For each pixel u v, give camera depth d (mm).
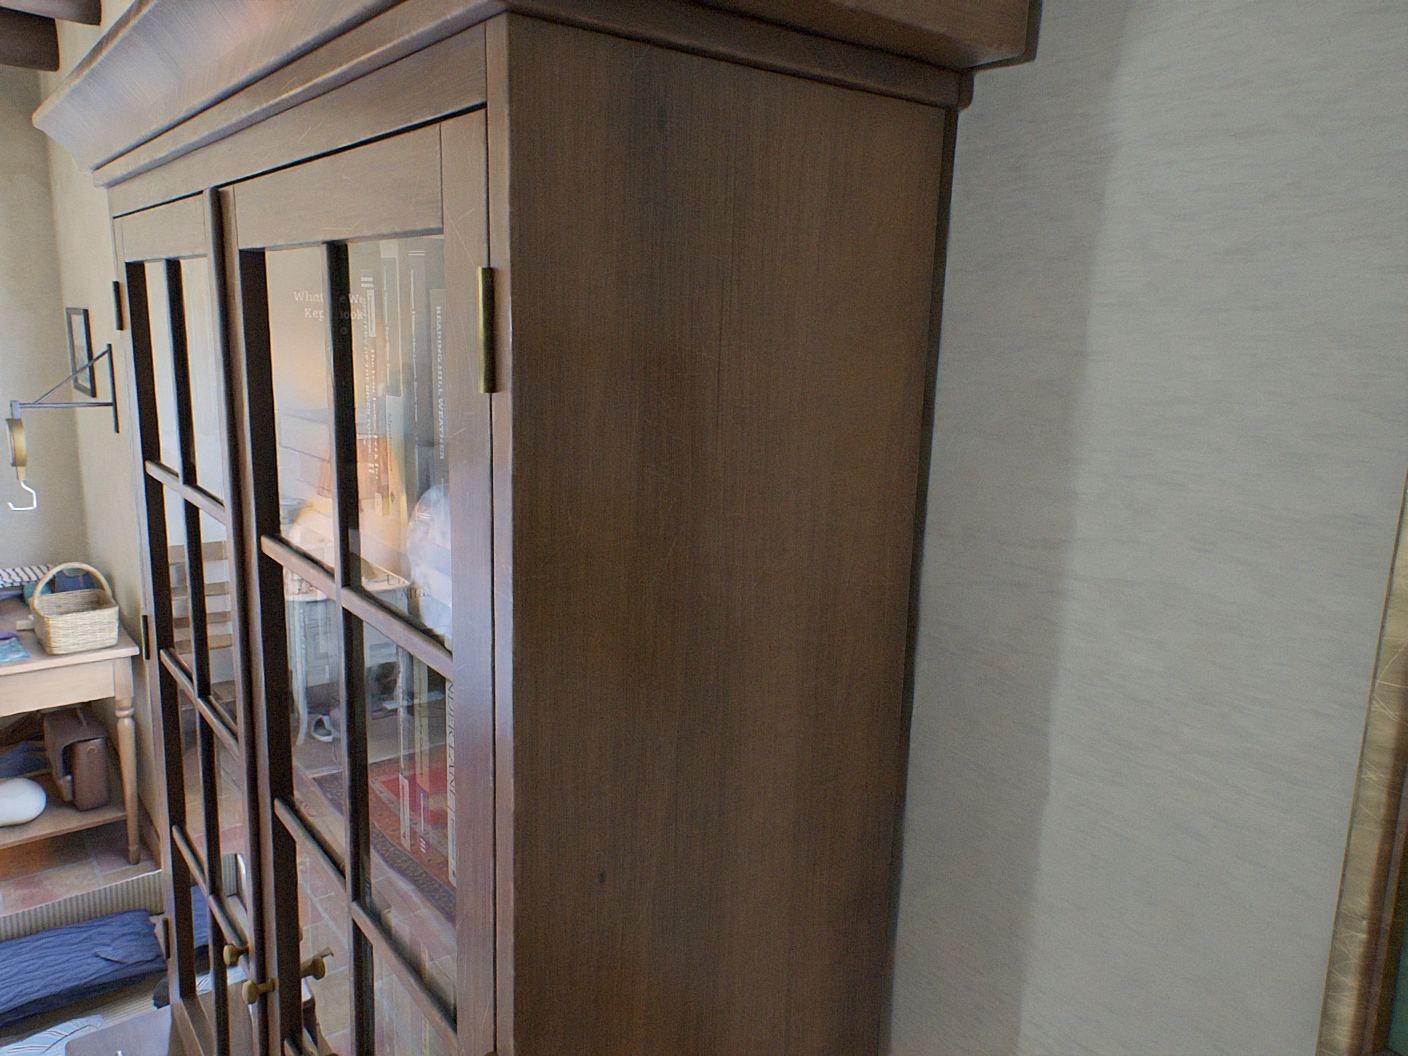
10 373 3940
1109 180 580
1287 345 515
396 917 872
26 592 3714
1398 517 484
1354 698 507
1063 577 626
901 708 742
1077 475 612
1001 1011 698
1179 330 556
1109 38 573
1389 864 492
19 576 3849
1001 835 683
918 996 758
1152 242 563
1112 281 583
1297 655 525
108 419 3484
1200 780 571
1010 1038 694
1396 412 481
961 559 686
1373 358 486
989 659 676
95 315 3469
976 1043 718
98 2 2802
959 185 659
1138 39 560
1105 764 617
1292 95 503
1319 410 506
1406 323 475
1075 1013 652
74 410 4079
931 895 738
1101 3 575
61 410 4055
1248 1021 565
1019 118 621
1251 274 525
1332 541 507
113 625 3297
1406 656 474
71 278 3806
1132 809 606
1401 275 475
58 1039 1875
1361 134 482
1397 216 474
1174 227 553
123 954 2057
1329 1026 516
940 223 674
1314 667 519
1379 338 484
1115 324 584
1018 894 677
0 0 2700
